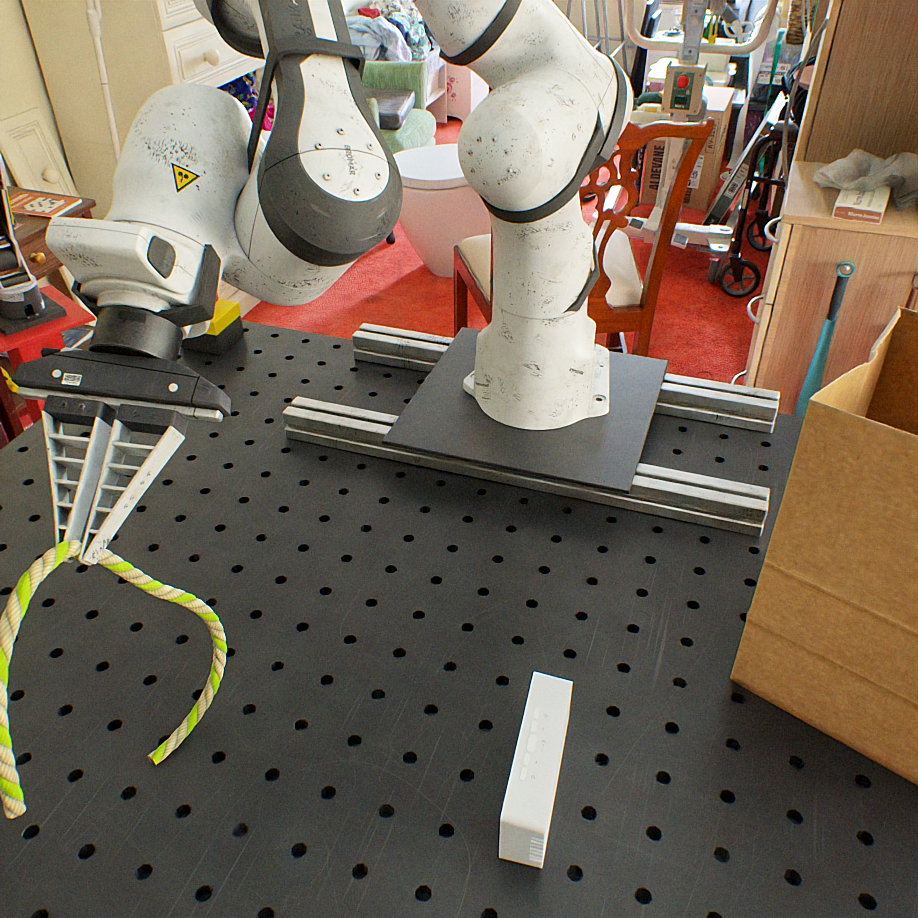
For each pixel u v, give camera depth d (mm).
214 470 1069
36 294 2023
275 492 1035
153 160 619
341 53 617
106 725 779
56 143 2973
